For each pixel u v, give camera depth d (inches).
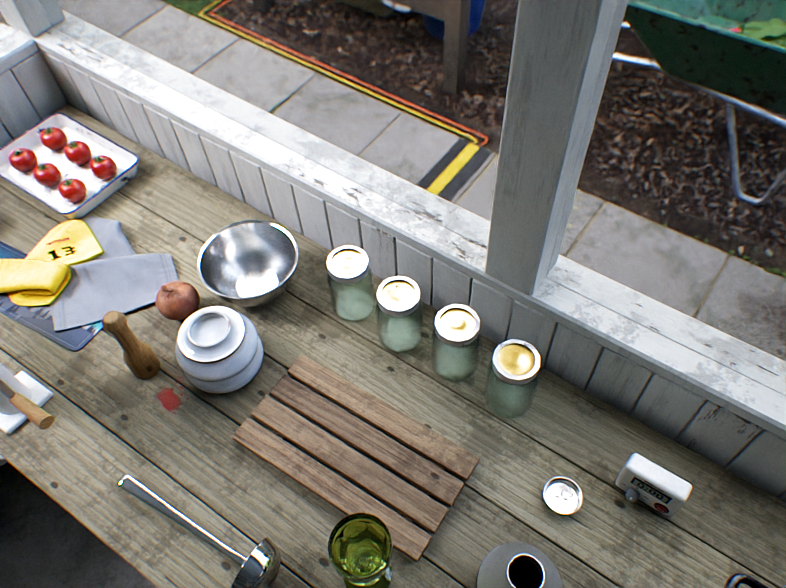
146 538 40.64
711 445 42.55
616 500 41.00
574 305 42.32
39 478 42.98
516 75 31.07
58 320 49.39
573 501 40.98
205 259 48.84
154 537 40.65
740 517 40.29
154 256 51.79
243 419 44.72
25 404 40.57
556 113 31.24
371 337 47.97
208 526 40.89
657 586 38.29
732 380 39.11
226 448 43.62
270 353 47.49
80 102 63.27
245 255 51.33
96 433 44.54
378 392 45.51
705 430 41.80
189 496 41.96
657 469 38.83
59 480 42.85
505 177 36.23
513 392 45.20
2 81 58.85
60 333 48.87
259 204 56.24
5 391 40.31
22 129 62.29
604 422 43.82
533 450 42.89
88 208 54.91
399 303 43.50
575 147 33.80
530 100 31.60
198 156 56.65
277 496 41.75
